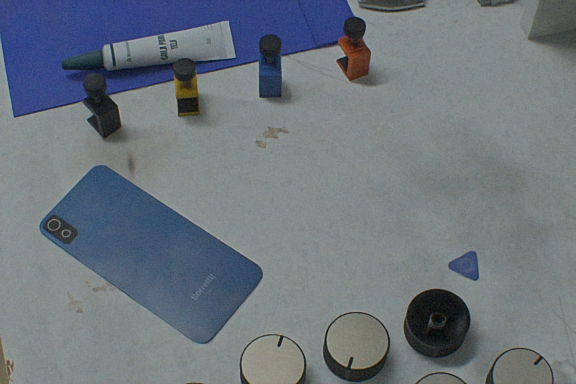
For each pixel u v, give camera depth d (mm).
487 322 724
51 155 796
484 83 843
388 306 730
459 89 839
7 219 763
